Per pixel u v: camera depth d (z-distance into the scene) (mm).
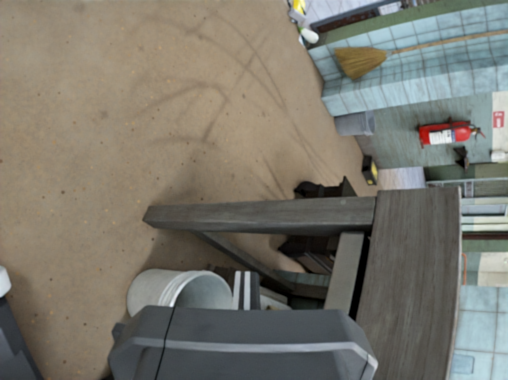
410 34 1586
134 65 944
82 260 801
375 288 438
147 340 109
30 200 688
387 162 2771
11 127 643
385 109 2211
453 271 380
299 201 627
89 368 778
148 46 986
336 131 2291
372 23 1718
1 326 457
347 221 536
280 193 1629
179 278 804
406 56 1736
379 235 481
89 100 823
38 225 704
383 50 1697
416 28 1534
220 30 1286
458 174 6286
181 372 97
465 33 1421
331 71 2068
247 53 1441
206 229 822
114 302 873
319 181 2009
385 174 3483
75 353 751
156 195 1021
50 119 730
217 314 127
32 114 687
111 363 113
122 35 900
